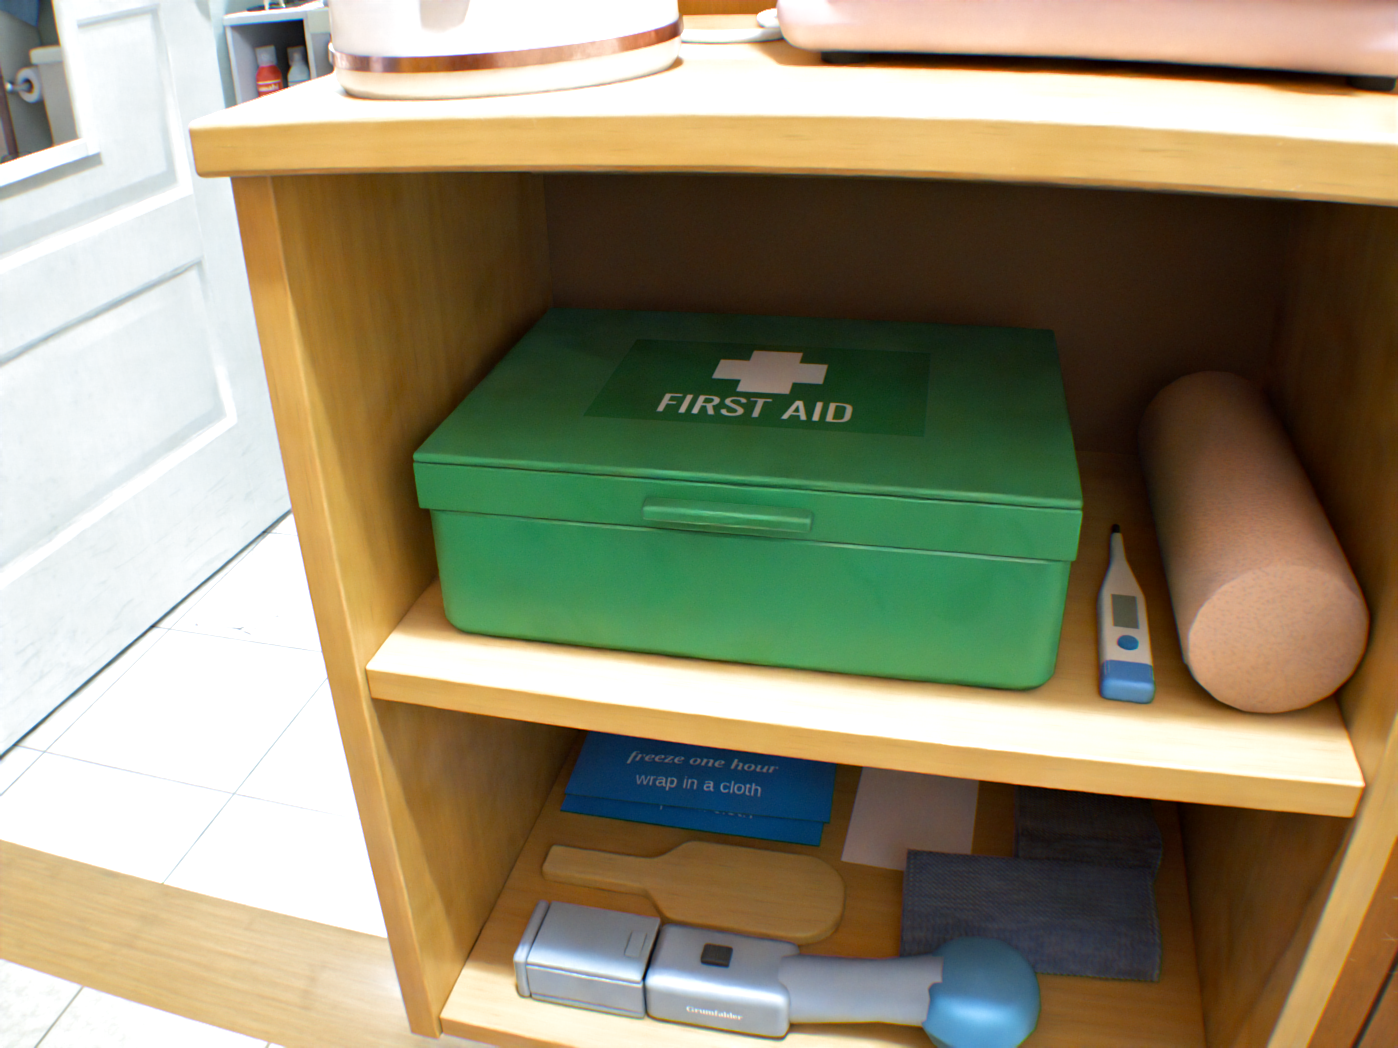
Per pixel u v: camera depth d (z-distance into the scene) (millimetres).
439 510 456
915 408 454
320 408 419
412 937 536
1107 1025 530
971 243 565
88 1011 1130
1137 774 388
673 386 487
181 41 1649
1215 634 389
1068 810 633
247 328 1897
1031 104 303
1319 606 372
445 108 341
